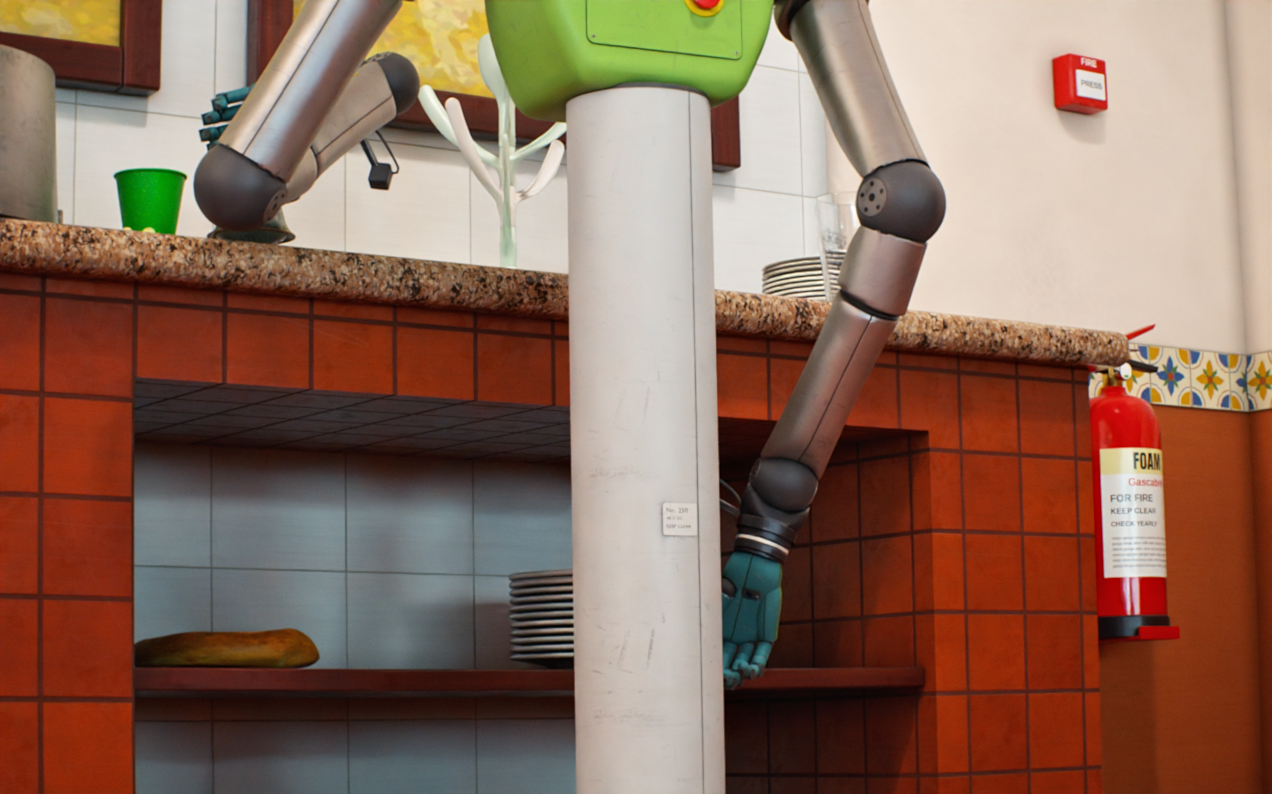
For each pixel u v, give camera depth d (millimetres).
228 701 3239
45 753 2507
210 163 2519
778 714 3456
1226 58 4350
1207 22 4333
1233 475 4230
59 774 2513
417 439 3229
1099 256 4103
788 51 3905
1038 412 3347
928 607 3211
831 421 2649
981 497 3270
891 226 2576
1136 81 4207
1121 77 4187
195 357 2657
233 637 2817
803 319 3070
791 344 3119
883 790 3261
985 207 3968
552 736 3514
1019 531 3302
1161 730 4061
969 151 3963
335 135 2674
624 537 2475
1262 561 4223
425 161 3506
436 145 3519
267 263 2663
